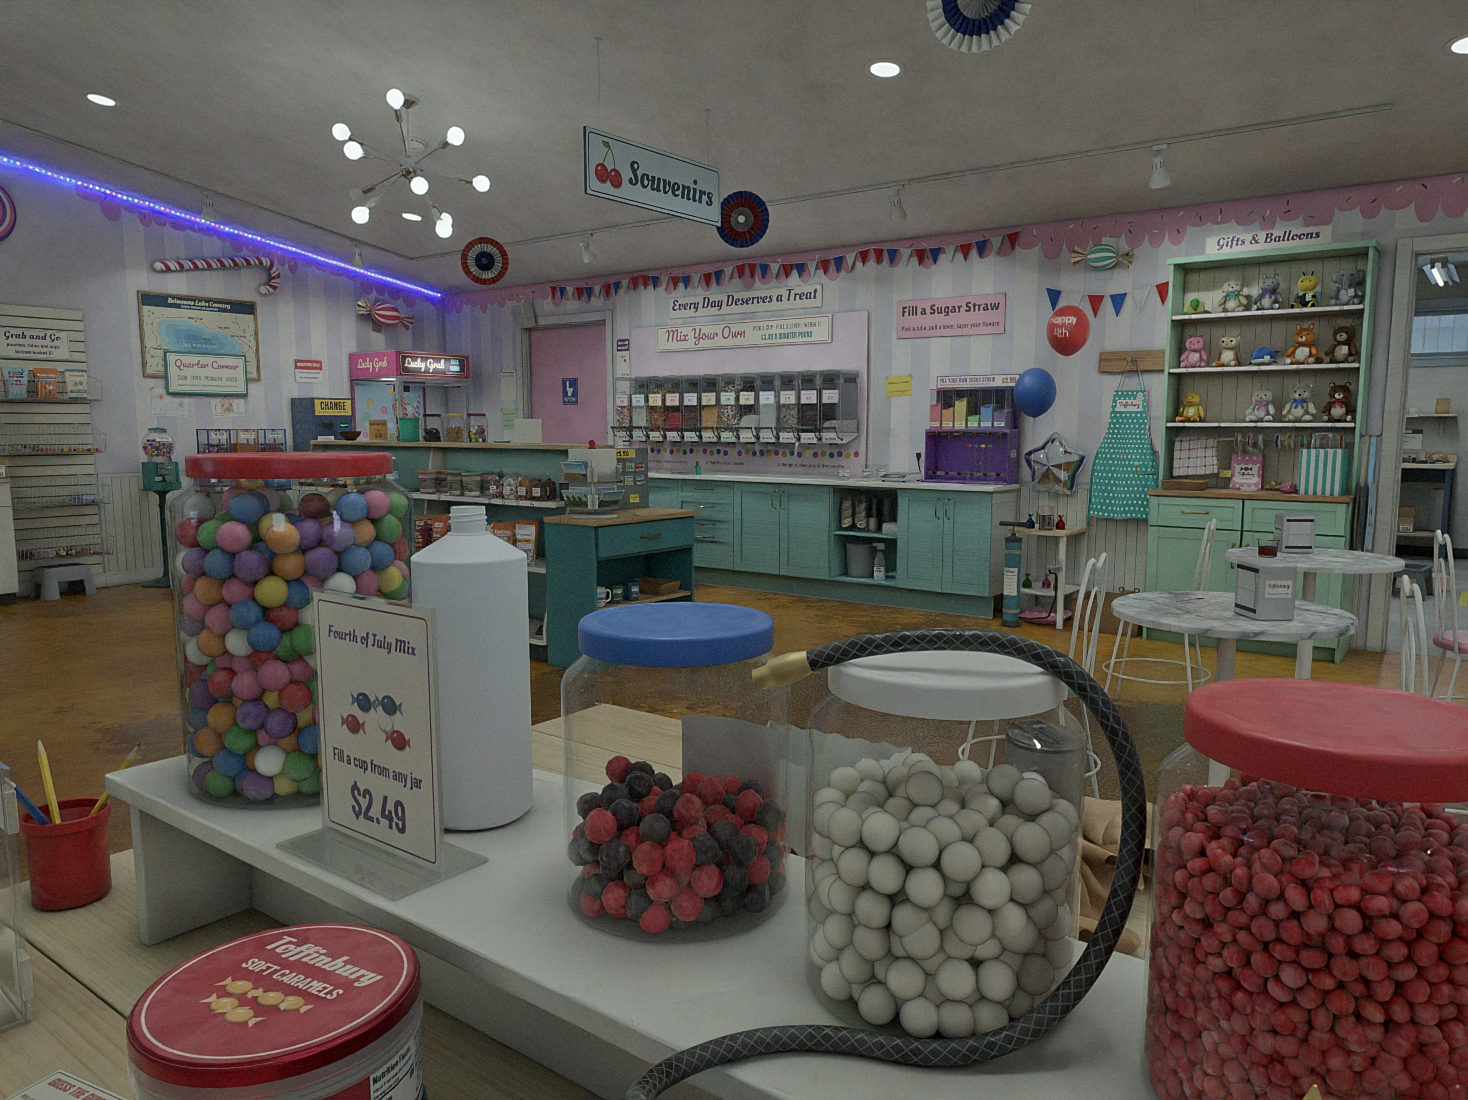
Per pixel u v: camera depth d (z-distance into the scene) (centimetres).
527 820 77.5
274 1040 49.8
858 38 446.8
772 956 57.7
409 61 510.2
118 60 541.3
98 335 775.2
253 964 56.8
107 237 775.1
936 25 306.2
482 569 72.8
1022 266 665.5
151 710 449.4
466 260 736.4
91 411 775.3
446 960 60.2
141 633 614.9
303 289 902.4
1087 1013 52.1
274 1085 48.3
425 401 1004.5
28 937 90.0
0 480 694.4
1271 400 584.4
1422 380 966.2
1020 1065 47.9
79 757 385.9
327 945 58.8
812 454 773.1
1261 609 265.9
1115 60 444.9
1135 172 561.9
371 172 678.9
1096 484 636.6
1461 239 525.5
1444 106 457.8
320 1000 53.2
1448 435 958.4
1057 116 503.4
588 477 508.1
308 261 904.1
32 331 738.4
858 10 424.2
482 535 75.3
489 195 703.0
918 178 599.2
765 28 445.8
